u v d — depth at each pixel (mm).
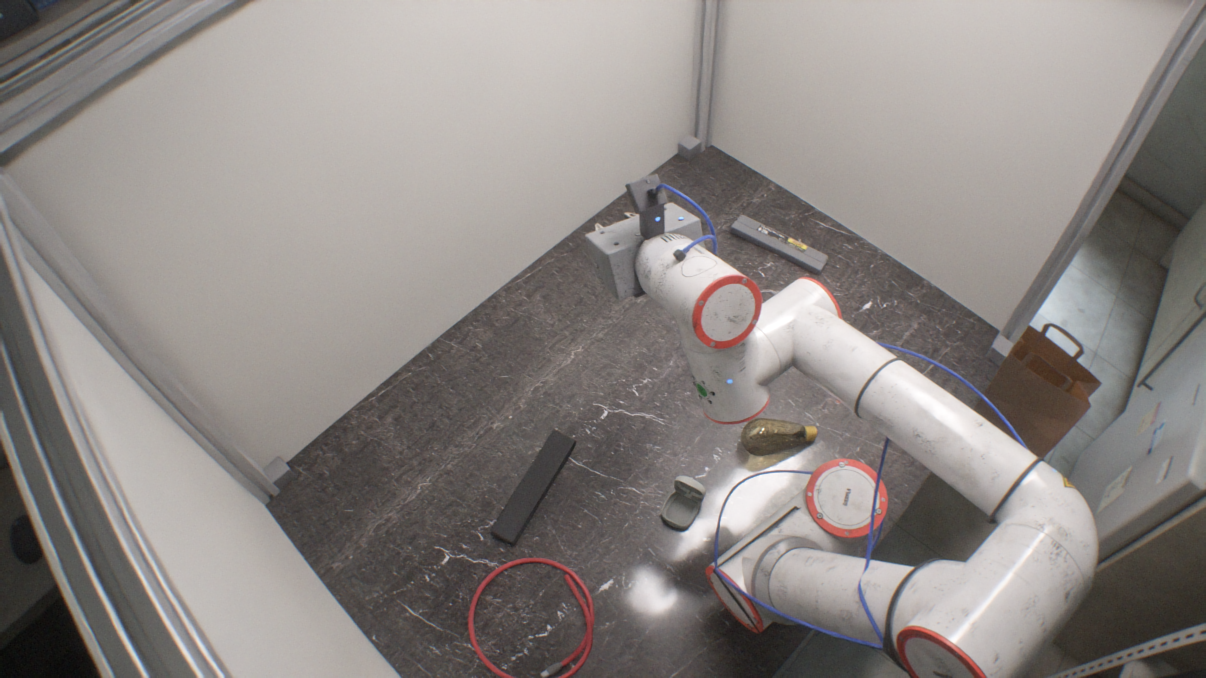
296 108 839
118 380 717
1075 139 972
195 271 855
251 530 875
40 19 895
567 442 1223
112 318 741
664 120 1516
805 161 1471
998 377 1749
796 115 1405
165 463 674
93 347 692
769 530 946
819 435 1238
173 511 569
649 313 1390
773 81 1388
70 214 660
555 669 1017
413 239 1159
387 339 1256
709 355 757
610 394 1294
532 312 1397
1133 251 2420
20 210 576
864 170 1367
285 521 1161
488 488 1198
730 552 945
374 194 1035
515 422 1266
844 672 1660
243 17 702
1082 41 860
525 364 1332
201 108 730
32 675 1431
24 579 956
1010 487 614
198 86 710
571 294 1419
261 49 747
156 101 676
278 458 1190
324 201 967
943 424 674
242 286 935
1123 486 1355
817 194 1509
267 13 723
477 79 1051
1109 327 2220
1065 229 1048
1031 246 1169
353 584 1102
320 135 894
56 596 966
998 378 1751
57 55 553
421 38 923
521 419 1269
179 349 900
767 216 1525
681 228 850
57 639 1486
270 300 991
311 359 1131
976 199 1204
